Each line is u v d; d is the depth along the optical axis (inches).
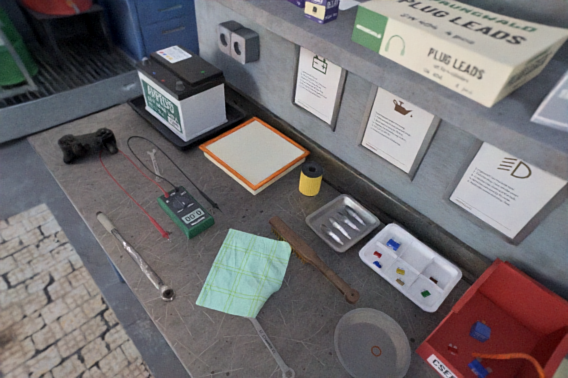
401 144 33.97
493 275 30.78
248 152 42.71
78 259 71.38
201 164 42.56
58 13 95.13
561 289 29.43
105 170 40.82
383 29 20.84
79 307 64.68
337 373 27.31
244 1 26.60
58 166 40.78
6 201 80.46
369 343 28.54
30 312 63.69
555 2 21.88
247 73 47.45
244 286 31.77
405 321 30.55
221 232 35.77
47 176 86.49
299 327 29.58
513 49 18.03
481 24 20.20
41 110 91.85
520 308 30.22
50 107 92.88
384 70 20.48
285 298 31.28
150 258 33.22
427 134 31.22
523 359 29.00
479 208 31.01
